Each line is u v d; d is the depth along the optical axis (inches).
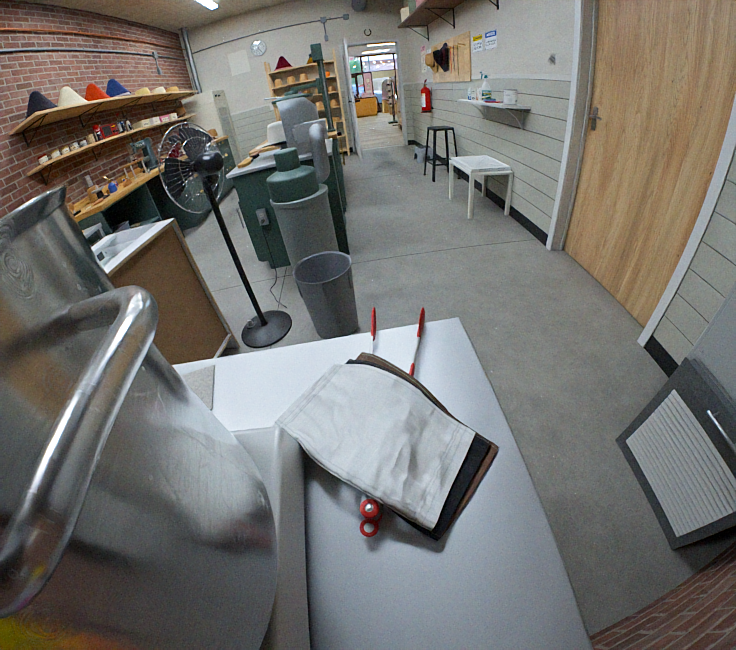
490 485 9.77
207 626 2.99
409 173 154.62
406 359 14.62
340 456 9.92
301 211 64.07
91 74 73.08
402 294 74.39
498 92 86.23
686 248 38.31
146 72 109.73
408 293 74.45
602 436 41.51
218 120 164.42
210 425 5.56
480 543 8.36
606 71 45.59
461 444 10.61
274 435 8.96
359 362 13.48
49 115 52.22
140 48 100.34
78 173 77.01
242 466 6.13
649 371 48.57
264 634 4.38
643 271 54.03
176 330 47.87
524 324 62.44
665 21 26.60
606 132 53.25
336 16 149.56
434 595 7.35
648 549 27.41
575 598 6.43
